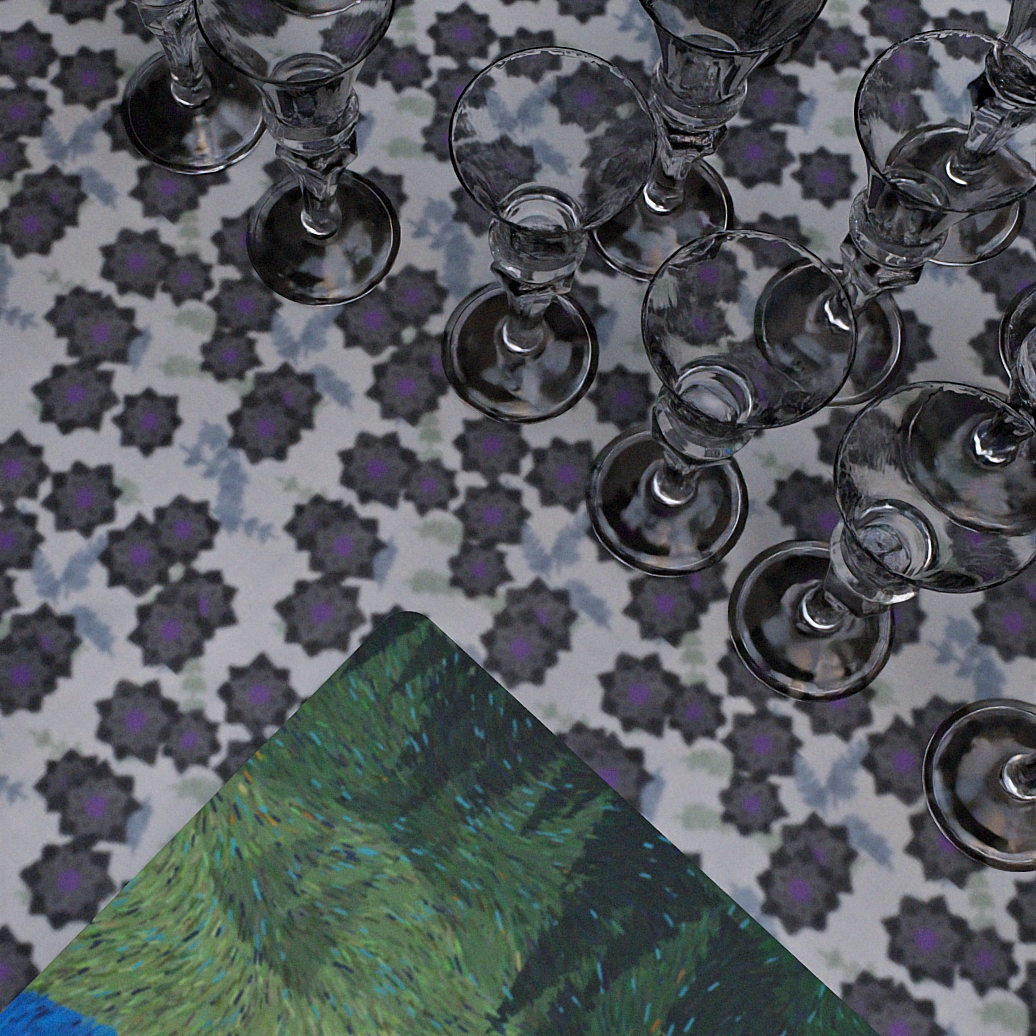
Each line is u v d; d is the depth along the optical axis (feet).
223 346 2.053
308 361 2.048
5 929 1.825
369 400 2.031
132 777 1.880
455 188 2.127
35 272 2.084
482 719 1.898
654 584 1.958
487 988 1.803
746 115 2.165
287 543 1.971
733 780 1.884
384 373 2.043
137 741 1.894
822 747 1.897
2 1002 1.800
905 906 1.840
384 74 2.181
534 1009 1.796
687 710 1.910
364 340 2.057
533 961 1.812
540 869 1.844
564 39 2.200
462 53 2.192
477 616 1.944
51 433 2.014
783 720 1.907
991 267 2.096
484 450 2.011
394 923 1.824
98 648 1.928
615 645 1.934
